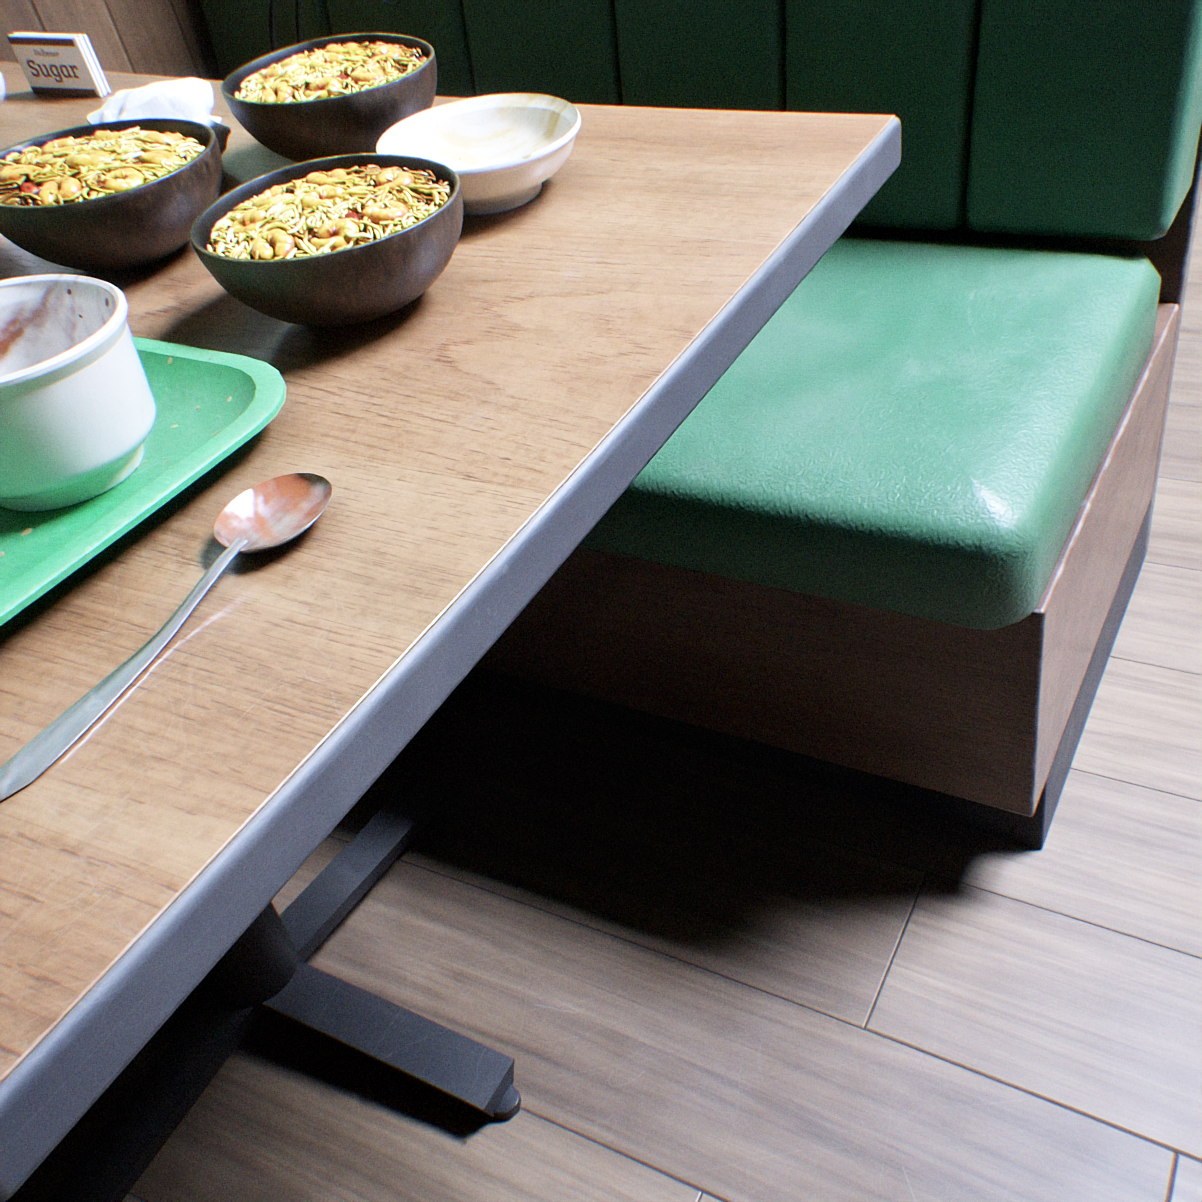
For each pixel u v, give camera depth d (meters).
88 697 0.444
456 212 0.628
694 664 1.240
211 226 0.649
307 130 0.779
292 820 0.403
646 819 1.345
